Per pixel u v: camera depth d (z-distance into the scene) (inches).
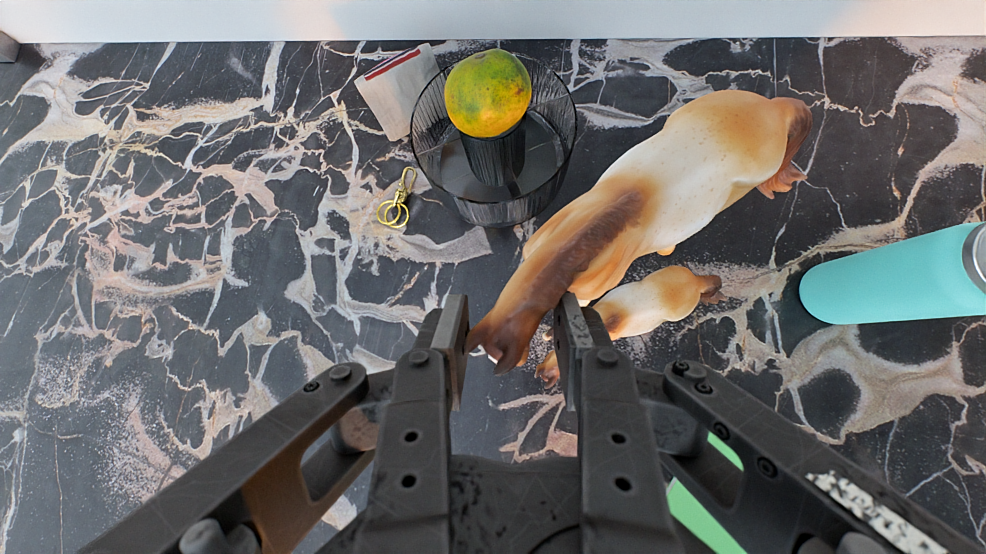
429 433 2.69
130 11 21.99
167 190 22.13
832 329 17.36
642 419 2.72
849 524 2.20
